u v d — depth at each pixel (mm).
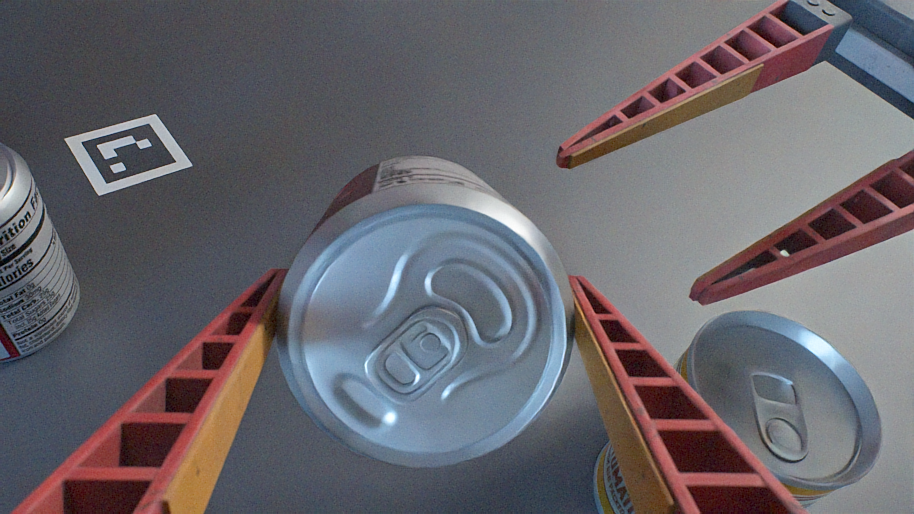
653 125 200
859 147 561
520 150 478
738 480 94
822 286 442
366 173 197
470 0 606
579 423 342
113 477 90
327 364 140
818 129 568
